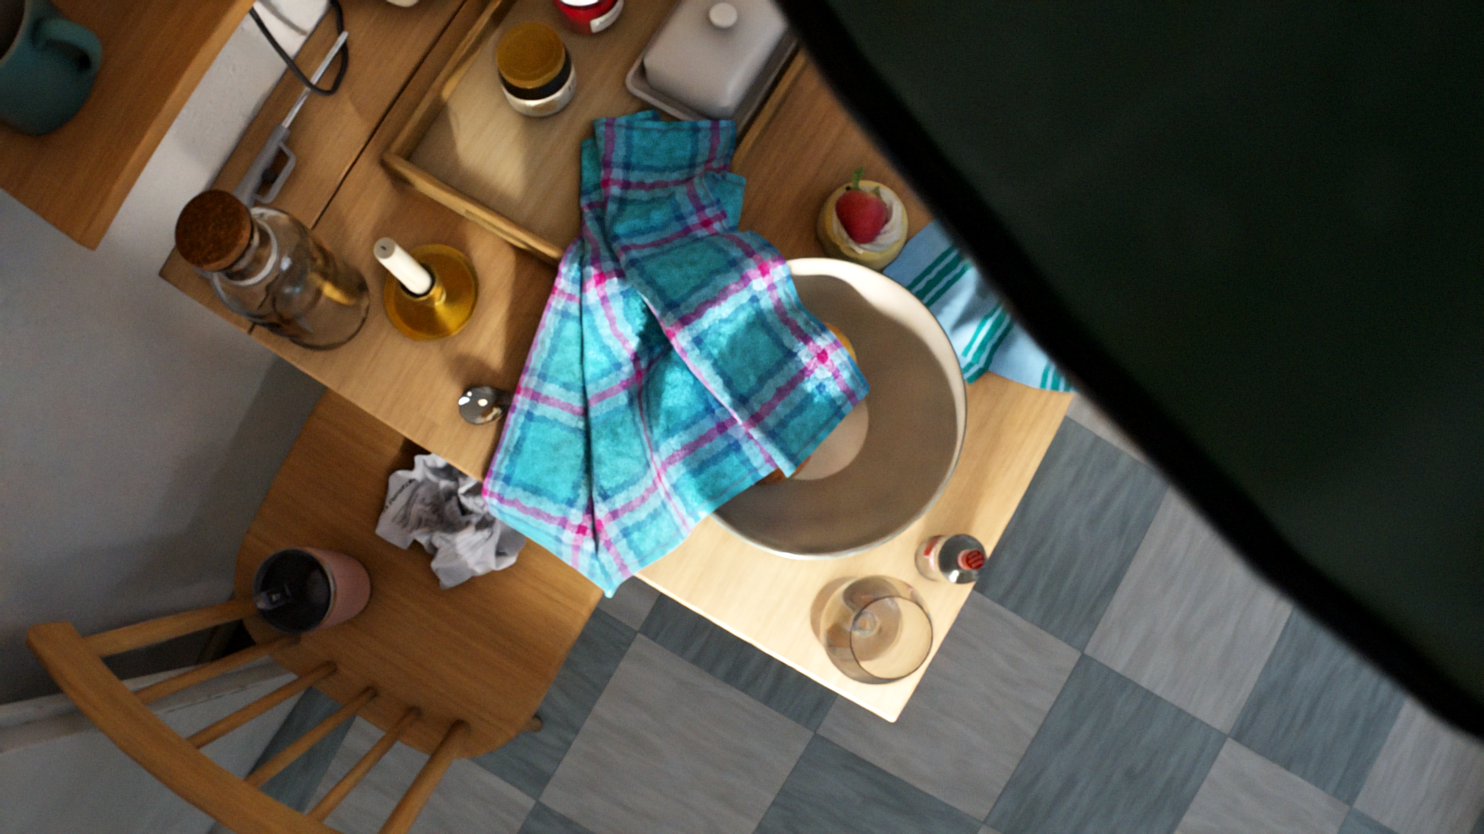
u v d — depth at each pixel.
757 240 0.939
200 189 1.026
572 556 1.017
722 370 0.915
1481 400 0.058
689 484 0.904
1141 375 0.075
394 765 1.701
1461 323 0.057
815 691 1.714
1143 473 1.750
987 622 1.725
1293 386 0.066
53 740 0.897
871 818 1.692
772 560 1.002
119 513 1.196
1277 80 0.057
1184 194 0.064
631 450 0.974
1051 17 0.065
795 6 0.080
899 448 0.985
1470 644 0.068
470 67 1.045
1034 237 0.074
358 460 1.301
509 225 0.967
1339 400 0.064
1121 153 0.066
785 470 0.911
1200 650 1.718
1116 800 1.693
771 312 0.942
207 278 1.029
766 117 1.007
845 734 1.707
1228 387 0.069
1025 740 1.705
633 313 0.951
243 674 1.415
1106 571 1.733
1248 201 0.062
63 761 0.944
